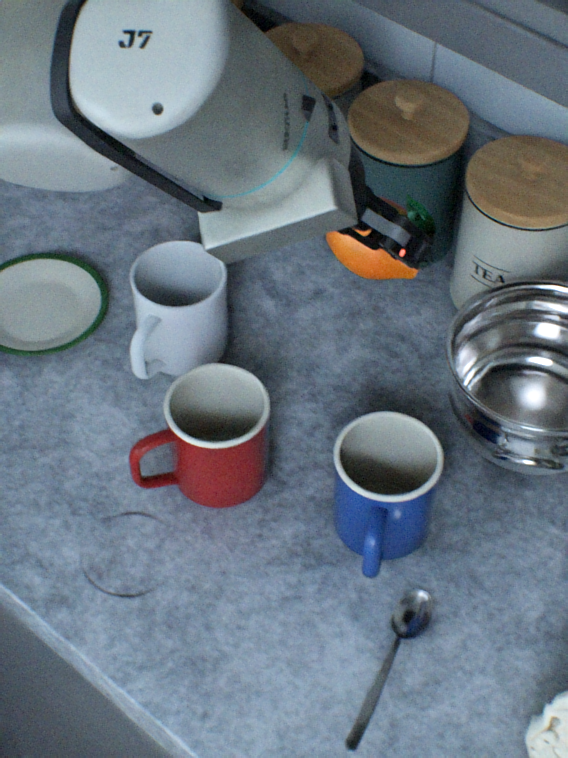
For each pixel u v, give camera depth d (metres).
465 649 0.980
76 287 1.212
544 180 1.098
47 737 1.352
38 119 0.735
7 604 1.035
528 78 0.744
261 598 1.008
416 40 1.227
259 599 1.007
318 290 1.218
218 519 1.055
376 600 1.007
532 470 1.048
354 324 1.191
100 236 1.265
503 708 0.949
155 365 1.123
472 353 1.123
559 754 0.887
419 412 1.125
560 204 1.080
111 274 1.232
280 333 1.184
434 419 1.120
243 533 1.046
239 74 0.697
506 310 1.104
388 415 1.006
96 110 0.697
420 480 1.043
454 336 1.061
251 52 0.707
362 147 1.139
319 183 0.796
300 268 1.237
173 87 0.678
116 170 0.772
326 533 1.046
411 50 1.239
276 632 0.989
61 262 1.223
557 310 1.104
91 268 1.213
